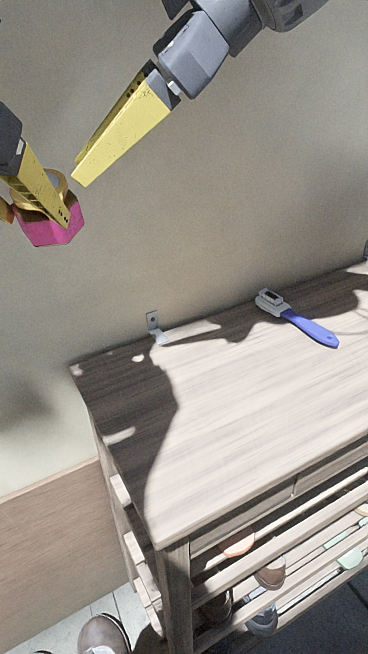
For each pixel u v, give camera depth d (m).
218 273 0.724
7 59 0.430
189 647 0.717
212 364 0.647
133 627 1.062
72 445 0.775
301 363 0.643
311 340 0.685
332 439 0.531
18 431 0.695
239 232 0.699
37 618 1.014
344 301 0.770
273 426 0.550
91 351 0.681
